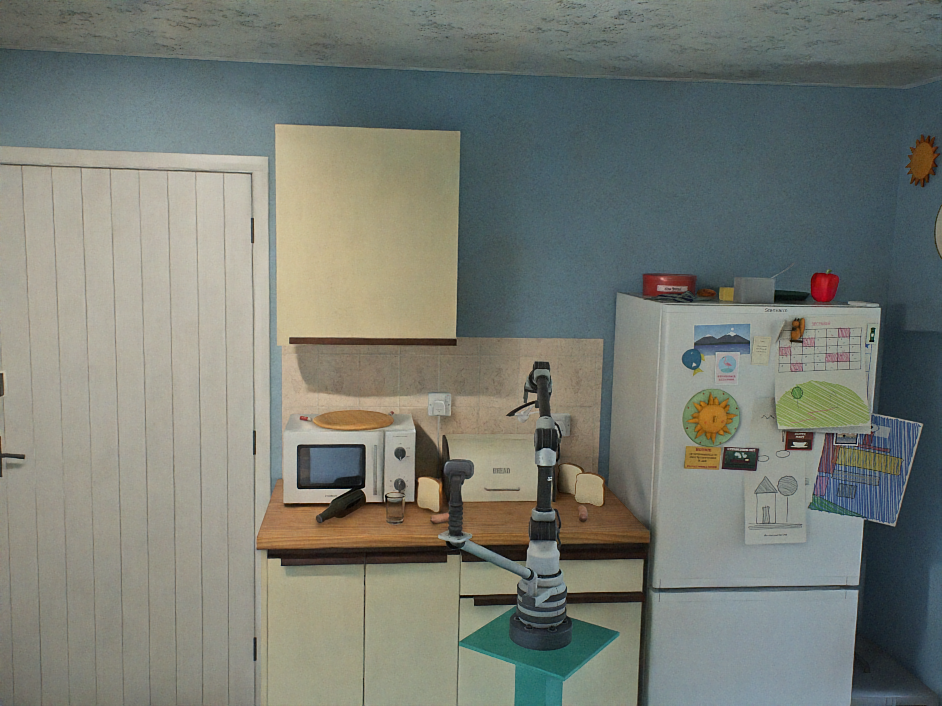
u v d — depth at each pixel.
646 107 3.329
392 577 2.809
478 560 2.806
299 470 3.007
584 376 3.431
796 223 3.453
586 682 2.930
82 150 3.115
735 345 2.844
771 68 3.070
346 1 2.292
